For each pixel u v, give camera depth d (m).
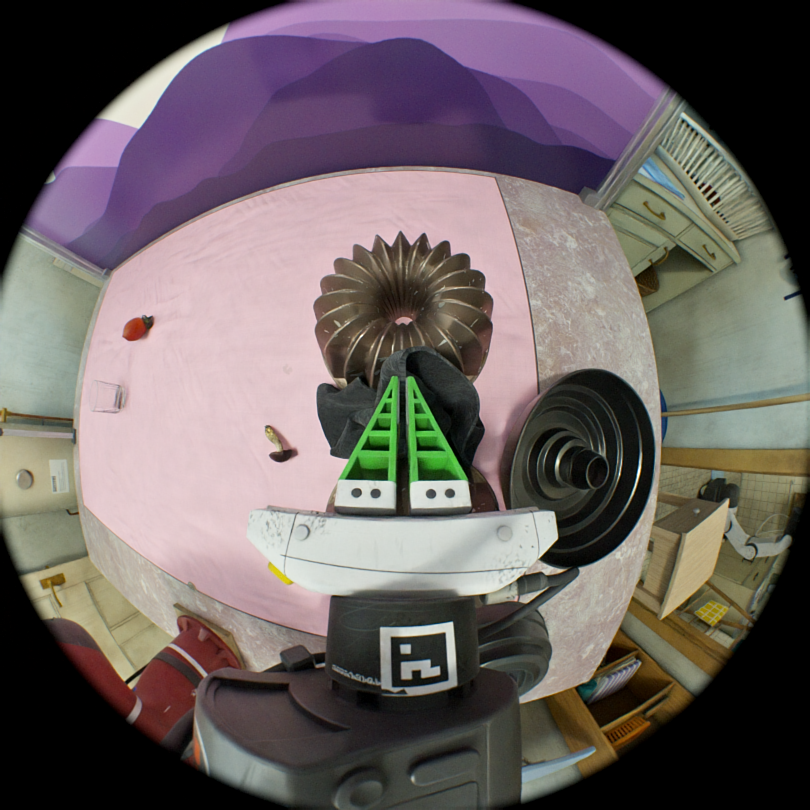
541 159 0.299
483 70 0.130
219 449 0.335
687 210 0.231
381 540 0.073
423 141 0.313
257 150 0.285
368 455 0.107
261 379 0.343
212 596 0.306
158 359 0.366
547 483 0.290
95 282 0.555
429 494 0.091
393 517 0.093
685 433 0.658
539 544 0.069
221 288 0.371
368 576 0.064
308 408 0.334
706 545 0.282
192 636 0.247
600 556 0.201
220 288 0.371
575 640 0.259
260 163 0.323
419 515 0.094
